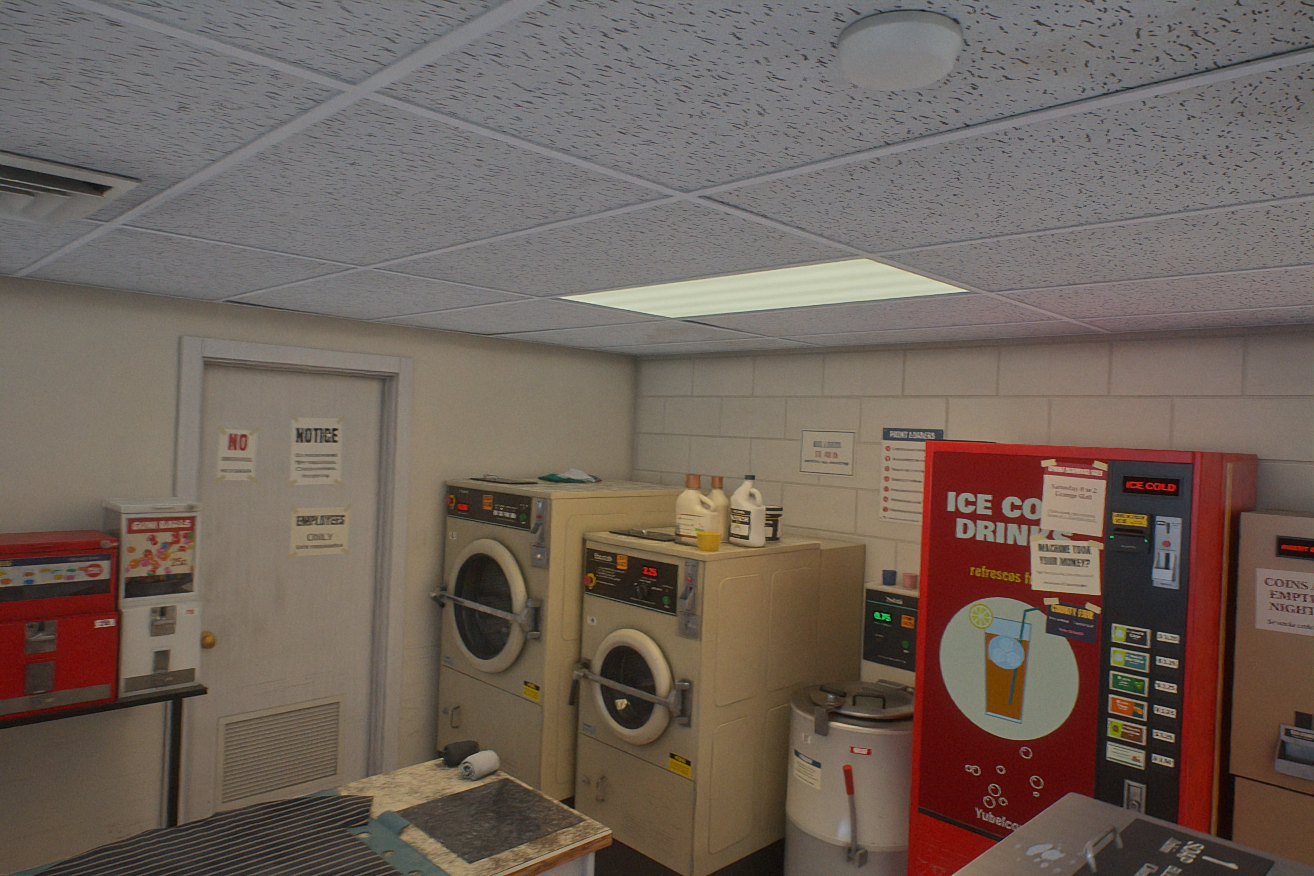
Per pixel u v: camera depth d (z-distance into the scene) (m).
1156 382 2.997
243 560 3.474
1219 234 1.656
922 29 0.850
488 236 1.960
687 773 3.091
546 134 1.261
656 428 4.728
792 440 4.086
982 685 2.692
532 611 3.459
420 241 2.037
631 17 0.892
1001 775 2.642
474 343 4.105
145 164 1.501
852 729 2.978
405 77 1.074
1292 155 1.214
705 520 3.216
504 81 1.073
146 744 3.177
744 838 3.251
